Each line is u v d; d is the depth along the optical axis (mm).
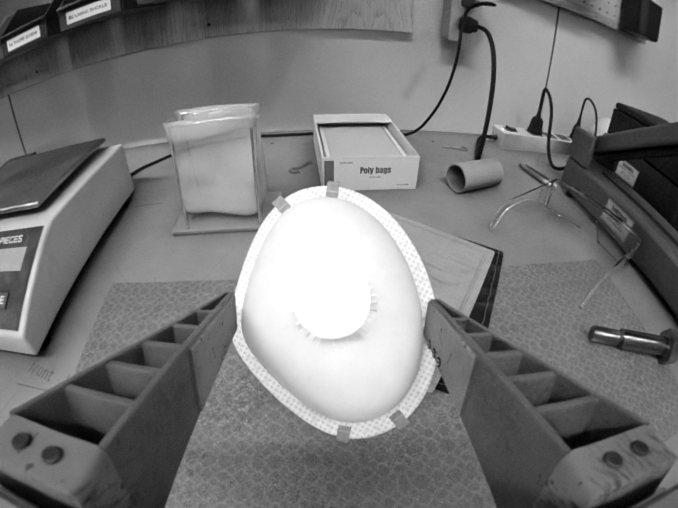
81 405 58
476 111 650
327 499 181
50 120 551
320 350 121
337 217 137
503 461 67
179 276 335
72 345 257
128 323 283
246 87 590
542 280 333
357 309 112
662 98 595
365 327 120
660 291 295
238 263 351
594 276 337
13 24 281
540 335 278
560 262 356
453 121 664
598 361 249
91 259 352
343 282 114
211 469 191
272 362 130
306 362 122
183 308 301
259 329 129
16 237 252
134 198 459
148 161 561
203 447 203
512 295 317
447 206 442
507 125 671
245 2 469
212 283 327
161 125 614
